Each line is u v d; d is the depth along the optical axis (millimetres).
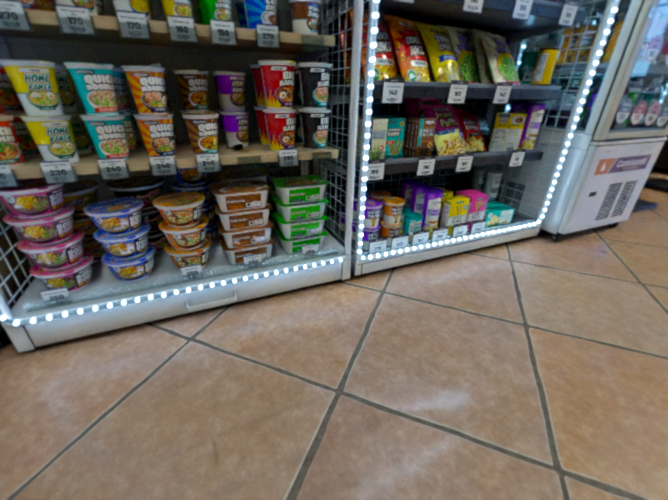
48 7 769
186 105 927
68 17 671
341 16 1064
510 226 1477
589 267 1300
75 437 637
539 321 985
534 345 891
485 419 686
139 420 671
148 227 930
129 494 549
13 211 764
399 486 567
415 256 1255
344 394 739
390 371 800
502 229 1405
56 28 711
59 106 728
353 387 755
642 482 579
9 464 589
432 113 1261
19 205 752
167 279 957
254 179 1117
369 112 915
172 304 930
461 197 1322
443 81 1105
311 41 881
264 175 1133
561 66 1389
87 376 771
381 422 676
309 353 850
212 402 713
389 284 1161
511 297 1100
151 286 922
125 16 706
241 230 991
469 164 1263
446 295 1104
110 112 758
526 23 1252
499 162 1329
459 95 1108
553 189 1465
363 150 971
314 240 1118
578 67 1331
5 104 765
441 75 1102
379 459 608
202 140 853
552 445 639
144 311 904
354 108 900
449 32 1199
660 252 1436
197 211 936
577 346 890
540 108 1331
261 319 973
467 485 570
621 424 681
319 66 886
